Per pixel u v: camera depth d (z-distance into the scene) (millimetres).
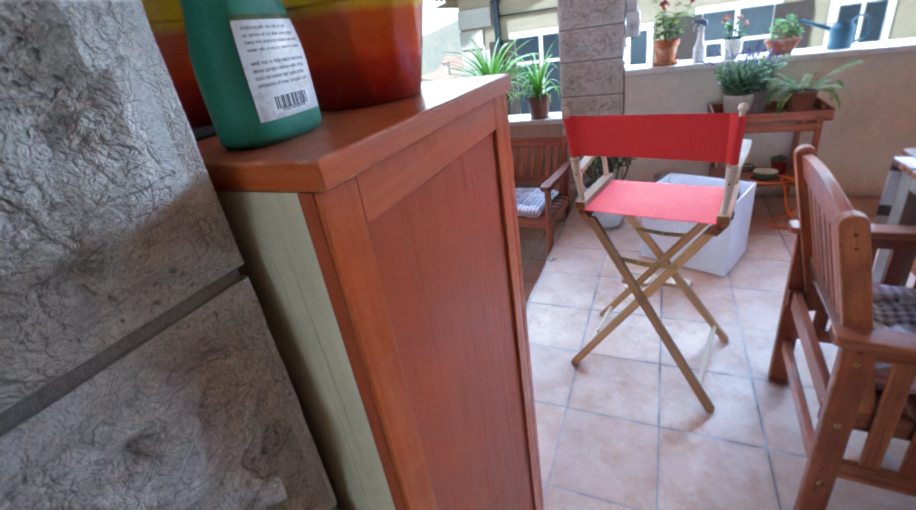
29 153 199
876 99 2646
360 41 429
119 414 241
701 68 2898
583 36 3076
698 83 2958
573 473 1405
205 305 288
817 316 1475
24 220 197
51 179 204
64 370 218
